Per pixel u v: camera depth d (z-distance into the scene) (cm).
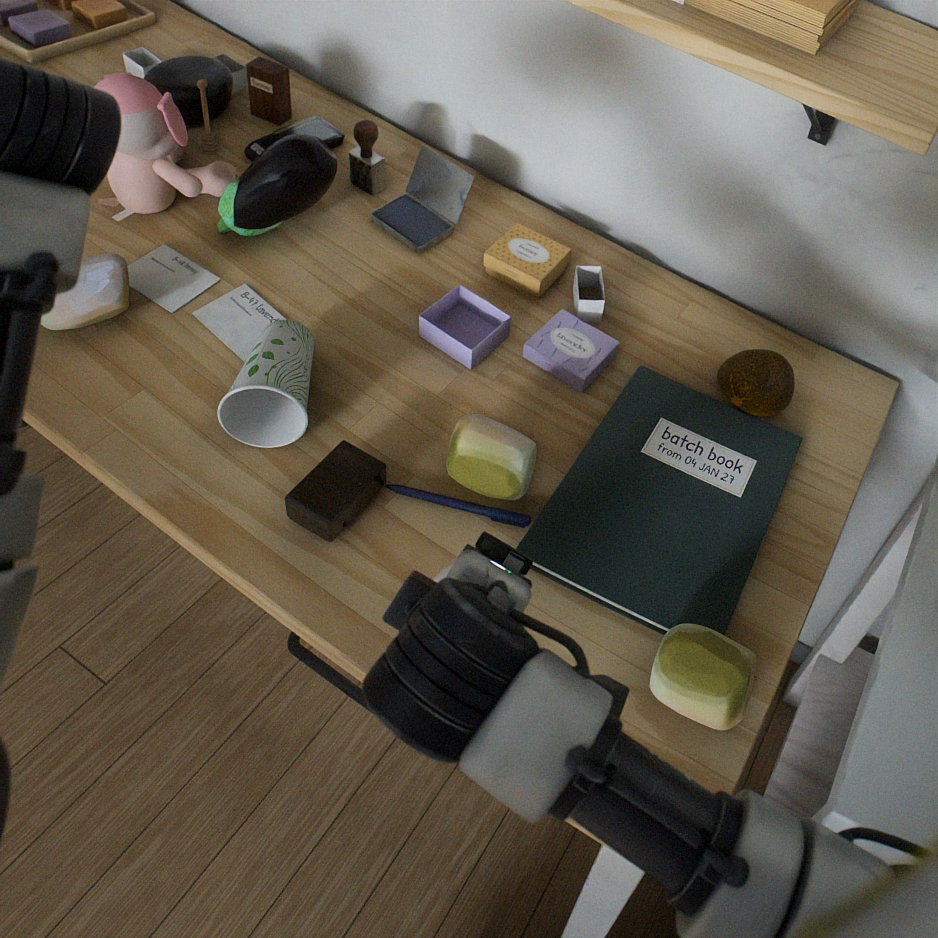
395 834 98.1
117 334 70.9
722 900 33.0
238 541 59.0
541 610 62.2
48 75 36.0
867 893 8.2
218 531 59.1
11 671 101.4
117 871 89.0
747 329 98.1
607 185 103.1
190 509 59.8
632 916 97.5
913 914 7.2
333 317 81.4
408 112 112.3
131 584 113.8
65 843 89.9
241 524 60.2
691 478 75.9
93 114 36.8
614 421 79.2
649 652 61.6
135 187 81.4
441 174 98.2
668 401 83.3
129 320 72.7
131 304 74.2
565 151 103.5
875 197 89.0
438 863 96.8
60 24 104.5
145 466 61.5
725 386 85.4
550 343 84.9
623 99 96.5
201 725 102.0
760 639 65.1
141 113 77.6
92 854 89.6
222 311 77.1
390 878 94.3
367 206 97.3
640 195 101.7
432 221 97.1
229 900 89.2
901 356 96.8
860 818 48.1
